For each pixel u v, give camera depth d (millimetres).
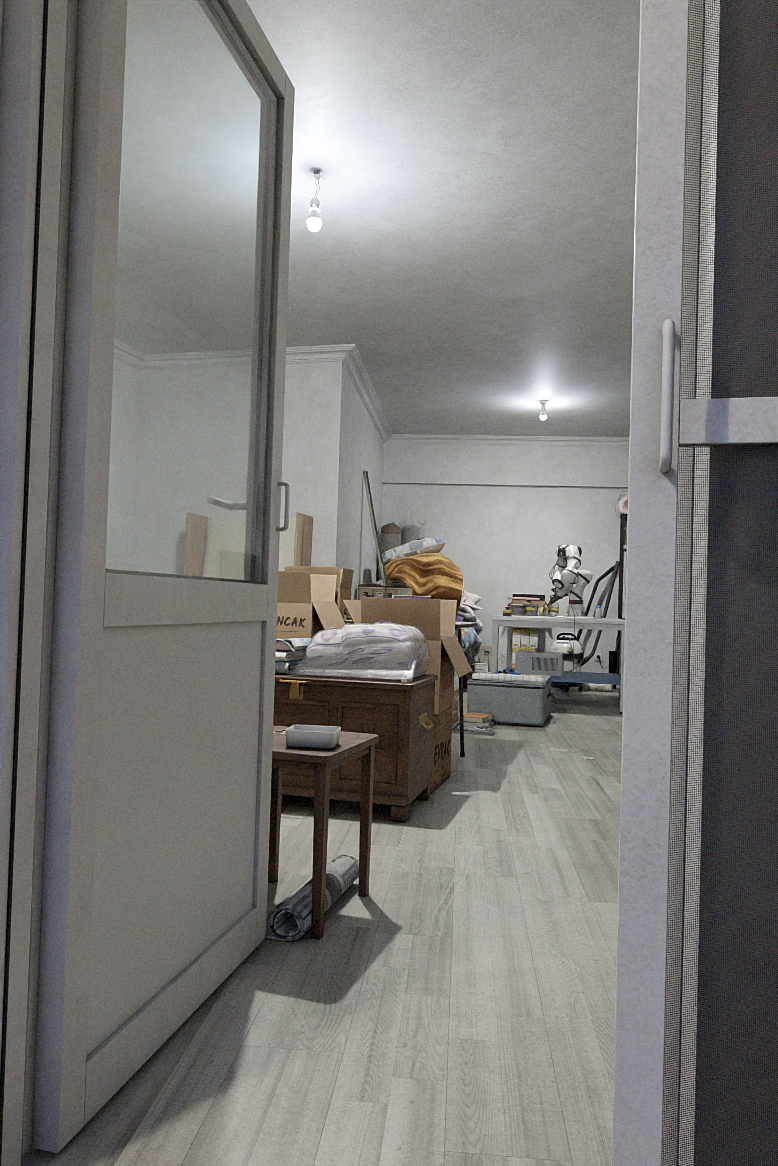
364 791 2322
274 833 2409
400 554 7276
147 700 1440
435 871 2556
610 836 3007
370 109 2931
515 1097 1396
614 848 2859
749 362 741
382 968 1871
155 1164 1205
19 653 1128
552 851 2802
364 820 2320
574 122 2972
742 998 727
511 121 2978
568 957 1960
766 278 717
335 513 5730
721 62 754
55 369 1220
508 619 6706
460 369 6159
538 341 5450
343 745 2160
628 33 2503
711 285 728
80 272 1235
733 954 707
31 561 1151
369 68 2706
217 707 1718
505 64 2665
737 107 750
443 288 4581
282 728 2409
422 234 3916
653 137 738
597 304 4751
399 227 3850
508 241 3963
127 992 1400
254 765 1921
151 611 1422
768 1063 698
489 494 8695
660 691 723
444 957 1939
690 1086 779
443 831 3005
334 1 2407
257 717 1931
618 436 8391
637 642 729
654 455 730
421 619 3603
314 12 2455
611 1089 1428
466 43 2570
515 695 5673
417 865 2609
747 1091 724
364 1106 1359
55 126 1177
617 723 5954
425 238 3958
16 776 1128
